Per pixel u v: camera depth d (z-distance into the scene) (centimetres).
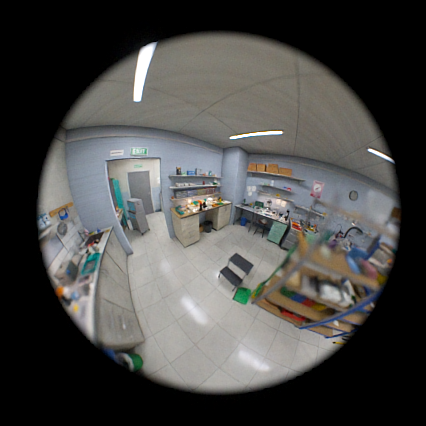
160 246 182.3
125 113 36.7
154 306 64.3
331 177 111.5
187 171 188.0
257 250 201.2
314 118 35.1
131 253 134.2
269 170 216.7
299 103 28.8
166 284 103.5
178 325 50.7
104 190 73.2
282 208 239.4
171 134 128.3
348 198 83.9
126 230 202.2
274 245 216.8
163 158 140.7
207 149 210.7
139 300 62.4
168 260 151.1
